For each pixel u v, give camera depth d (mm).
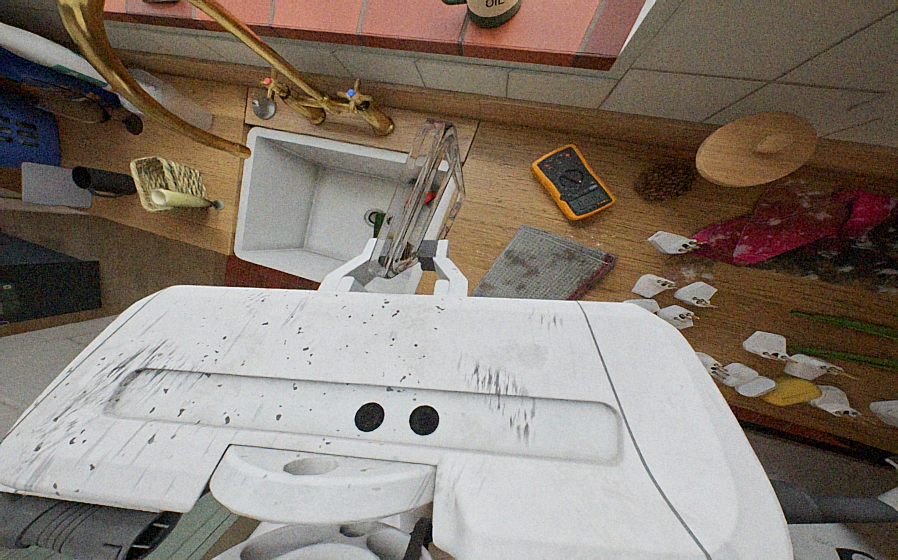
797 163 256
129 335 77
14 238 2391
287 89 421
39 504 59
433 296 83
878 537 435
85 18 196
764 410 455
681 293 431
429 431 57
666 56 249
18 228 2405
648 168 398
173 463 53
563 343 68
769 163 260
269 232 728
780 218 381
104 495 51
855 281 381
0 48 469
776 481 58
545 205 462
